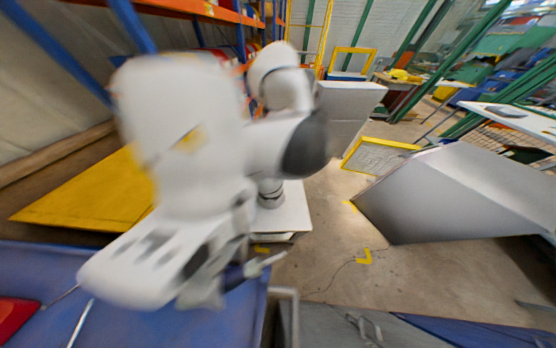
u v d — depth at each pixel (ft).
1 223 1.535
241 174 0.405
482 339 1.991
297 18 8.903
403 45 9.468
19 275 1.205
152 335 0.999
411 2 8.206
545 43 15.209
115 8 1.230
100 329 1.009
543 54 14.401
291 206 2.248
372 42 9.827
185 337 0.998
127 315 1.063
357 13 8.759
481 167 2.573
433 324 2.365
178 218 0.343
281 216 2.117
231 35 6.456
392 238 3.873
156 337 0.993
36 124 1.792
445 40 7.156
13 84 1.588
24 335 0.976
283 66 0.779
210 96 0.268
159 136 0.256
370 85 4.050
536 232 1.802
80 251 1.279
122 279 0.245
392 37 9.144
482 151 2.969
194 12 2.019
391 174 3.261
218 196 0.354
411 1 8.175
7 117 1.602
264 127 0.504
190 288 0.464
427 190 2.724
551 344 1.948
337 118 4.609
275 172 0.583
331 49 10.359
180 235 0.320
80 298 1.119
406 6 8.347
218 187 0.349
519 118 3.734
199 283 0.439
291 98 0.795
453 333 2.088
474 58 19.386
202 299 0.435
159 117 0.245
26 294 1.123
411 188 2.974
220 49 3.391
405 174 2.984
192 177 0.306
